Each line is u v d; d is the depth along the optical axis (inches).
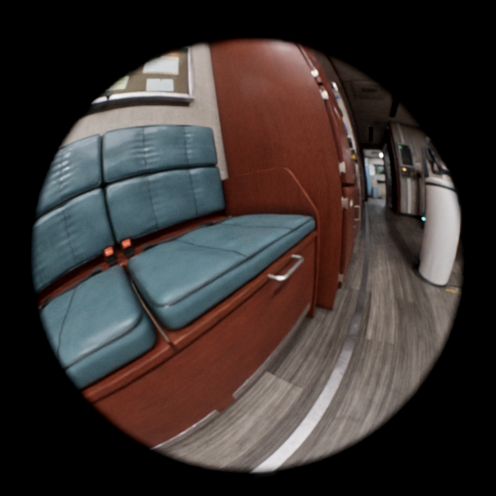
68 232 10.09
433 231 19.01
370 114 59.69
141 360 5.37
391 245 45.86
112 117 10.49
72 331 3.64
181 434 6.85
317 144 17.58
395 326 17.69
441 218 15.34
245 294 10.24
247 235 13.69
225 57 14.63
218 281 8.52
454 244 12.83
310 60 9.19
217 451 7.01
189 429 7.64
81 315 4.89
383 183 211.69
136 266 11.11
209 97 21.76
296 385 15.36
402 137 55.36
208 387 9.30
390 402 6.87
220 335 9.66
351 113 62.76
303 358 19.19
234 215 29.18
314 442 6.79
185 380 7.65
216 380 9.90
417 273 26.36
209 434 9.45
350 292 30.03
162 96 13.96
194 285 7.74
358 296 28.05
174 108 17.79
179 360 7.32
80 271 12.60
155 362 5.71
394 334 16.43
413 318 16.72
